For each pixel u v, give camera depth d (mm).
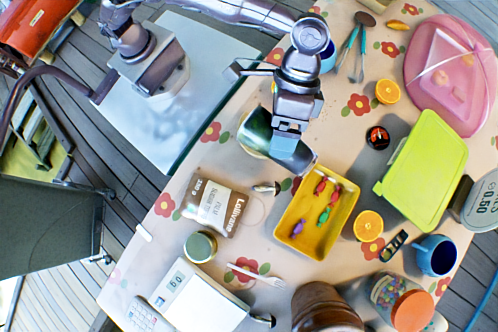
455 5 1444
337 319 292
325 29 234
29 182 713
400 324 295
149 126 740
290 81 291
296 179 518
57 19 1487
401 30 571
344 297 455
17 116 1835
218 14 247
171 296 460
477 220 356
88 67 1632
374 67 553
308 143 530
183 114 735
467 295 1013
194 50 783
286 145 342
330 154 521
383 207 486
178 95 751
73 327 1204
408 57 551
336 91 549
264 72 314
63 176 1414
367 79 548
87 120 1517
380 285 393
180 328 437
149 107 755
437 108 516
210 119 757
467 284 1031
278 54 583
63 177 1418
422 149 416
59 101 1607
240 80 766
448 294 1039
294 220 496
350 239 480
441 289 425
